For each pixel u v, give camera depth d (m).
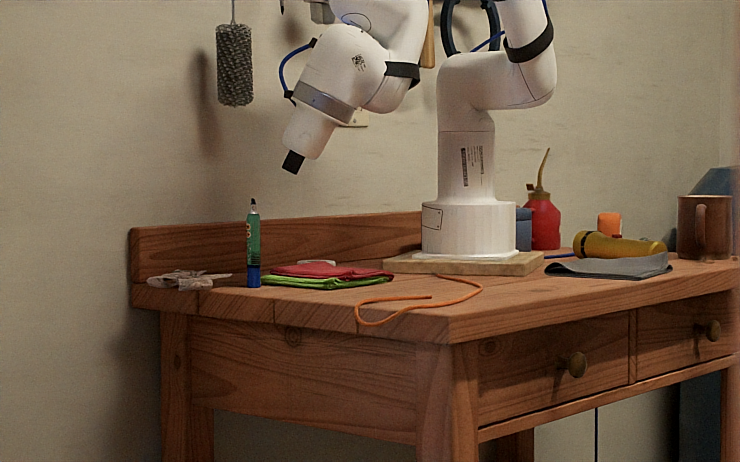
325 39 1.467
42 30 1.467
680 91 2.735
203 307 1.491
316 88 1.461
